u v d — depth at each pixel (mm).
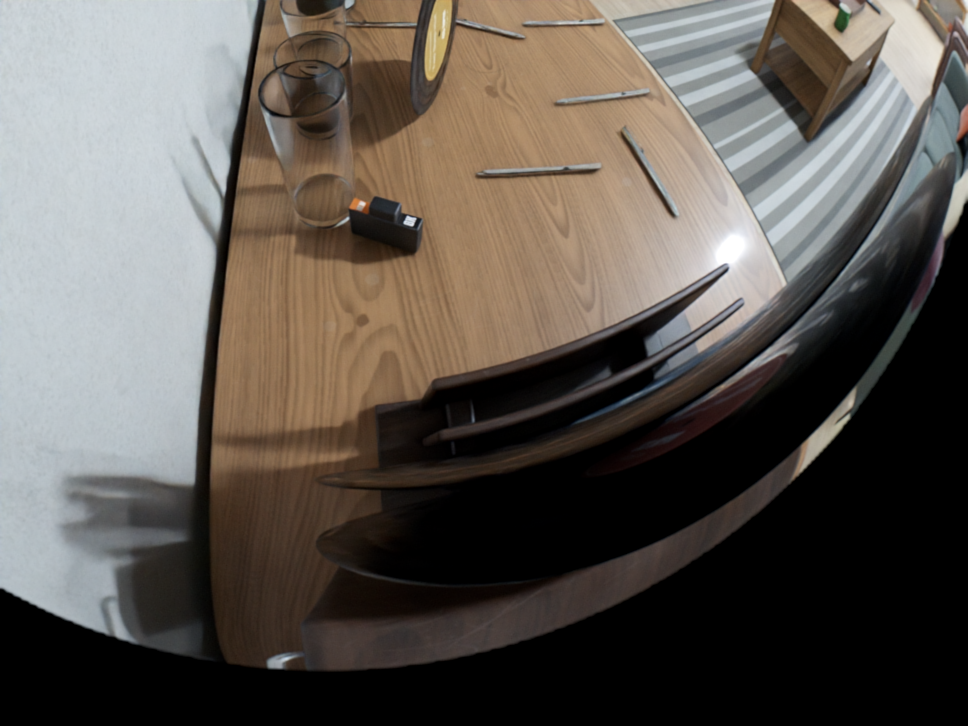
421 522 64
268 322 290
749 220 240
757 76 1313
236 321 291
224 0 547
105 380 145
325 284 320
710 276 144
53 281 144
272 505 138
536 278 288
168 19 356
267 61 606
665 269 247
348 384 236
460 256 325
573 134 416
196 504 138
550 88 484
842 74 713
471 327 263
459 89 511
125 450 122
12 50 159
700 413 55
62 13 204
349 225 371
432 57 453
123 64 267
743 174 958
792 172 831
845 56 695
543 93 479
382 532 57
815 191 690
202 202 364
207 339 289
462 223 354
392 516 81
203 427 216
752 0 1797
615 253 283
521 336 245
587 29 569
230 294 315
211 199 389
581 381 184
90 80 223
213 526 112
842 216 496
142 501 98
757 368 52
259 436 196
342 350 263
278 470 168
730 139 1112
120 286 198
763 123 1093
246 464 172
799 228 628
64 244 163
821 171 733
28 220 143
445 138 448
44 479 58
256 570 71
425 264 324
